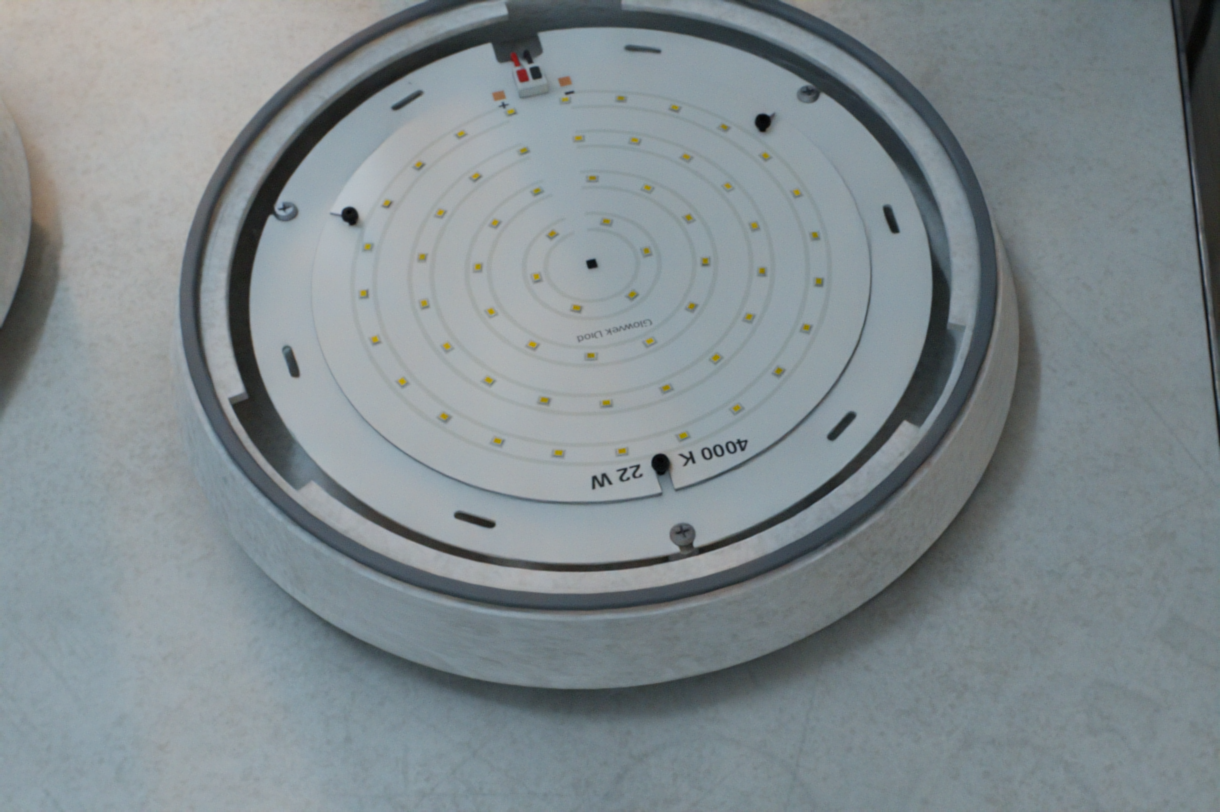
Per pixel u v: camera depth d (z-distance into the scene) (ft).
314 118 2.201
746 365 2.009
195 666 1.981
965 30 2.502
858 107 2.350
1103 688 1.968
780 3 2.270
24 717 1.948
